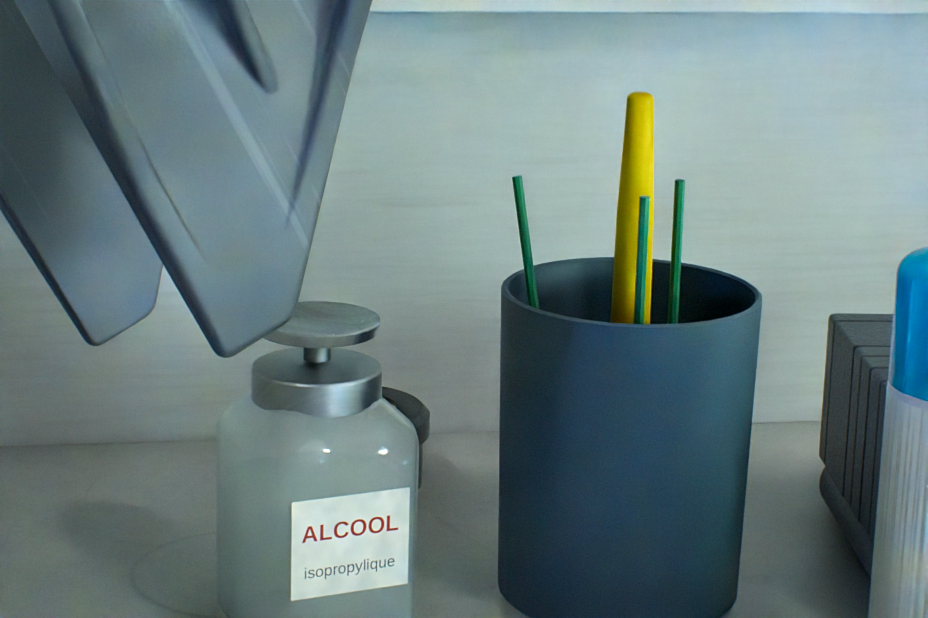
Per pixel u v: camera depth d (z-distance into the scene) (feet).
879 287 3.009
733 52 2.892
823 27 2.903
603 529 2.320
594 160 2.898
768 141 2.931
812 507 2.724
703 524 2.342
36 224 1.259
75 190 1.267
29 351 2.839
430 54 2.827
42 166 1.261
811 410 3.039
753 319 2.330
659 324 2.262
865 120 2.945
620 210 2.350
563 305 2.492
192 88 1.050
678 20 2.869
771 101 2.917
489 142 2.869
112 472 2.770
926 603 2.121
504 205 2.894
